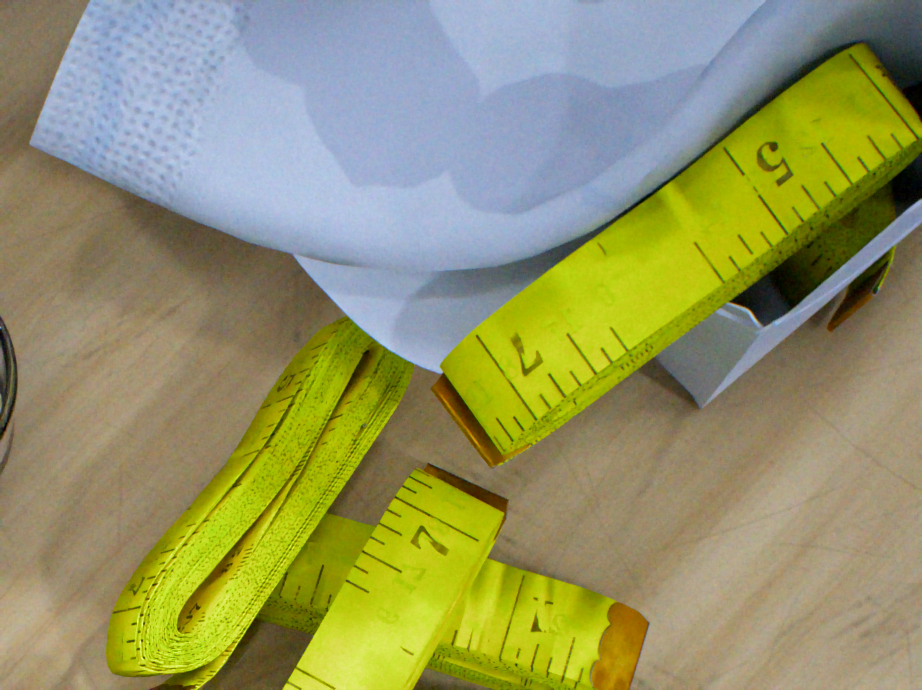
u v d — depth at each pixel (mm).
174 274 548
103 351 543
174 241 550
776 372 542
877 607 528
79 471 536
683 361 512
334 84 453
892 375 541
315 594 509
